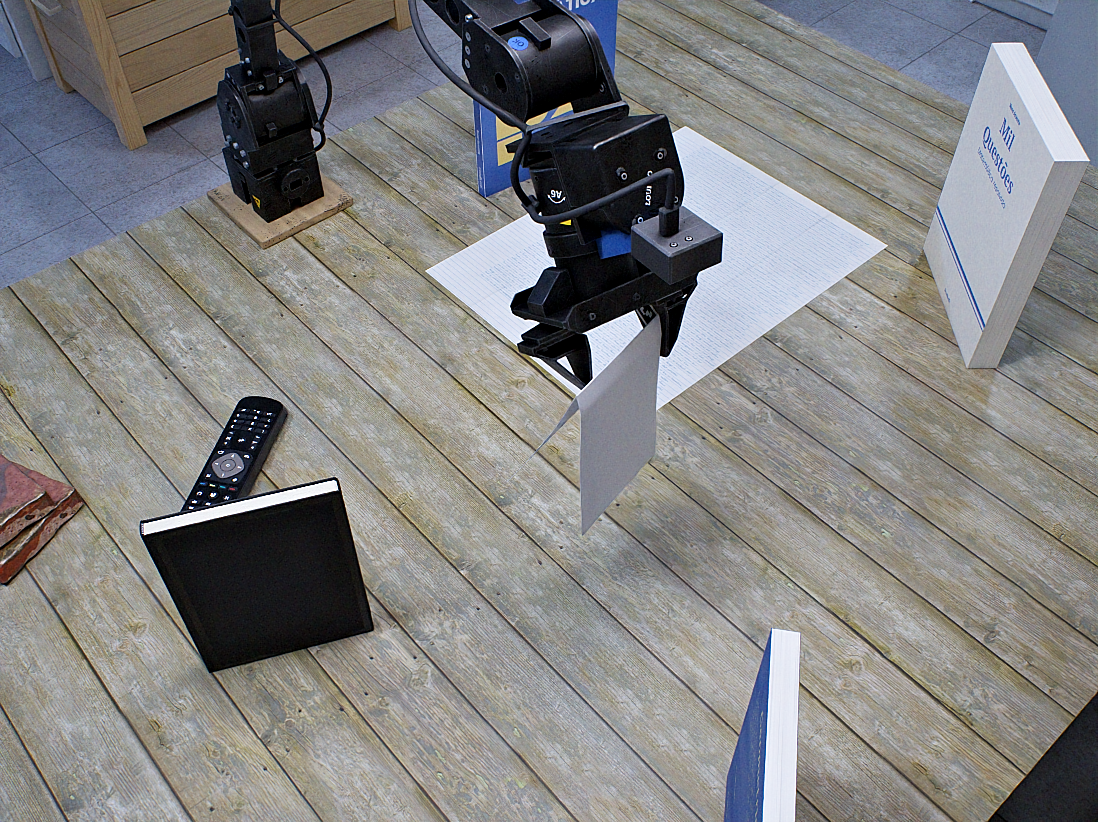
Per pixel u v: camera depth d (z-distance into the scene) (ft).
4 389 3.838
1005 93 3.555
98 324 4.057
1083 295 4.148
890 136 4.848
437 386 3.842
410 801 2.852
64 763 2.924
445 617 3.219
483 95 2.447
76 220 8.326
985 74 3.714
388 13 9.994
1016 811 5.276
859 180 4.634
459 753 2.939
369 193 4.583
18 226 8.279
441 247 4.348
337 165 4.715
